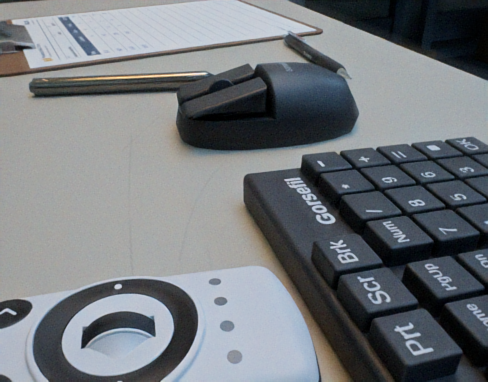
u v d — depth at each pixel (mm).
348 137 292
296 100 273
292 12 608
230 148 279
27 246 205
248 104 269
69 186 248
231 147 279
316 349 156
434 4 2102
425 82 375
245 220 219
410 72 397
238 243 205
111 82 358
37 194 242
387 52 448
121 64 429
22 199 238
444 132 296
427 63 417
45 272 191
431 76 387
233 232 212
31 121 322
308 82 278
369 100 344
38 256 200
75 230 215
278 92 272
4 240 209
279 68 286
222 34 502
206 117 277
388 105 336
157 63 430
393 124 308
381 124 308
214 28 525
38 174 259
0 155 279
